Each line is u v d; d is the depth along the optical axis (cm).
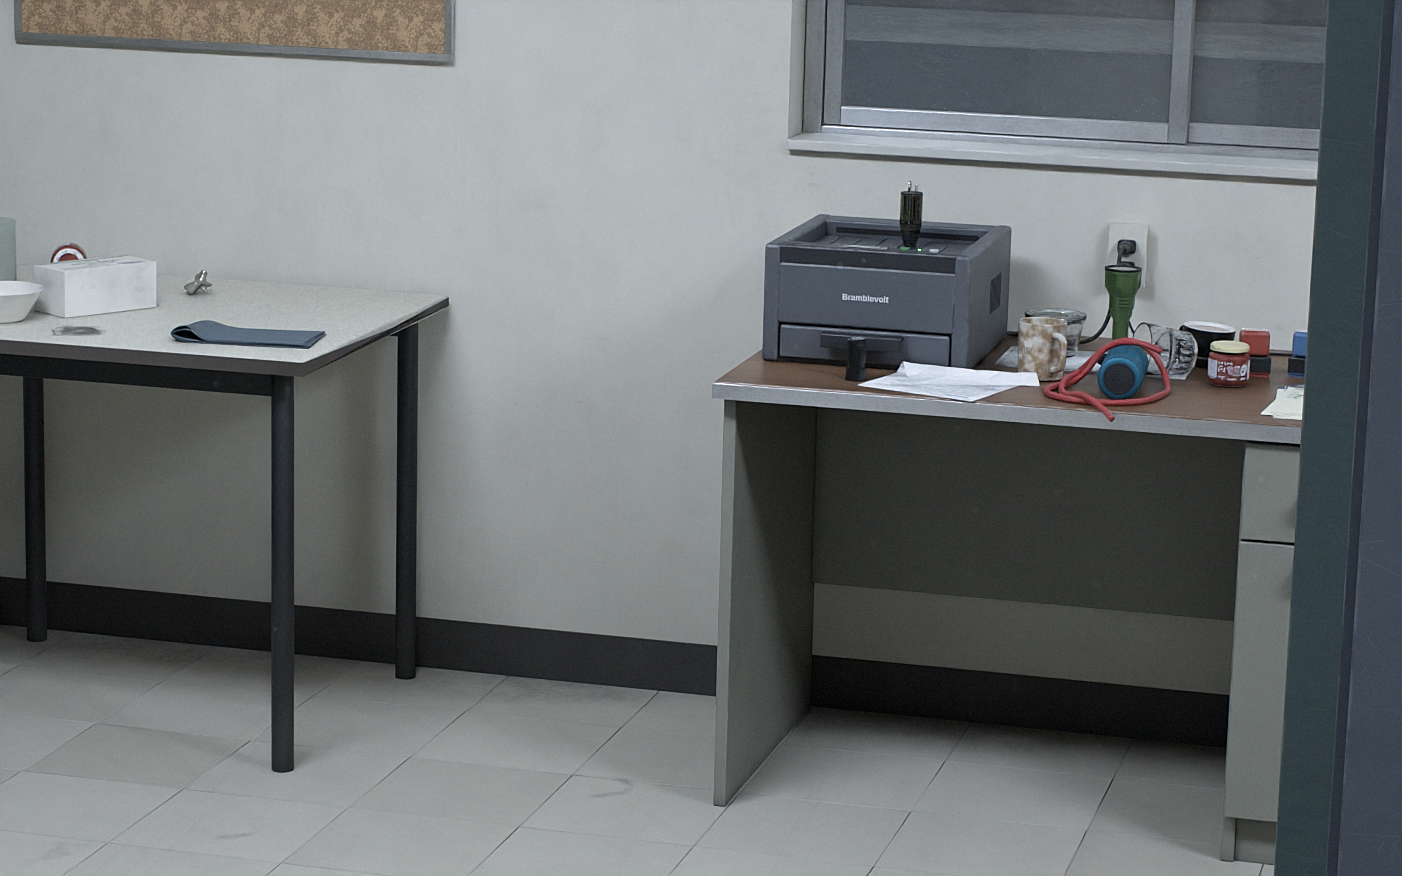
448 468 656.7
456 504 657.6
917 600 636.7
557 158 638.9
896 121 632.6
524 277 645.1
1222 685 624.3
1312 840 193.8
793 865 555.4
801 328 582.2
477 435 653.8
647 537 648.5
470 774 599.0
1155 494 616.3
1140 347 570.3
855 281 578.3
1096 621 628.3
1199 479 613.6
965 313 574.3
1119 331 586.5
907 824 577.7
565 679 658.1
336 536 665.6
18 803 576.8
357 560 665.4
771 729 614.1
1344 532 189.9
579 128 636.6
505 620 659.5
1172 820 583.3
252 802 580.6
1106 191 612.6
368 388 657.9
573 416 647.8
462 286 648.8
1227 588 616.0
